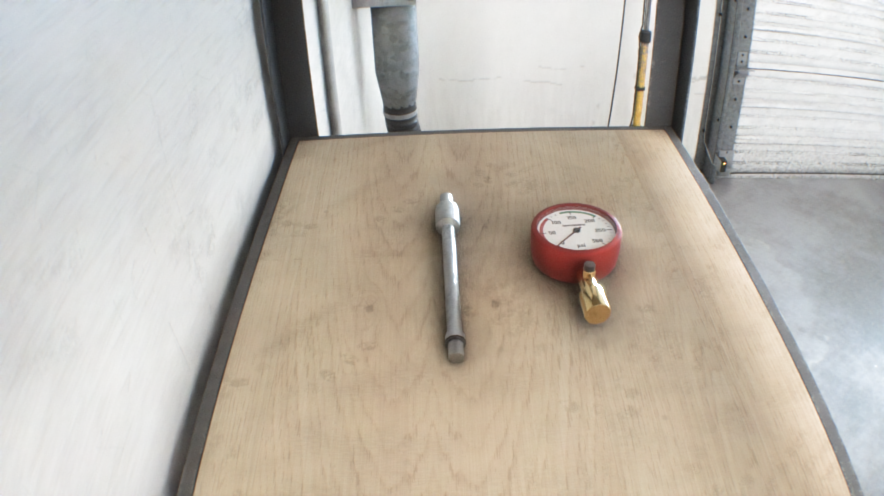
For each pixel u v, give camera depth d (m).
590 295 0.507
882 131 3.189
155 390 0.406
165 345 0.429
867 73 2.982
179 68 0.461
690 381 0.464
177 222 0.462
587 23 2.875
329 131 1.118
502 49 2.943
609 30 2.896
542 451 0.422
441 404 0.456
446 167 0.710
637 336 0.503
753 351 0.484
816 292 2.583
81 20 0.305
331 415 0.448
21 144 0.256
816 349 2.322
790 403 0.440
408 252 0.594
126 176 0.377
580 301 0.517
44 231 0.281
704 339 0.497
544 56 2.968
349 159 0.730
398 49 1.477
